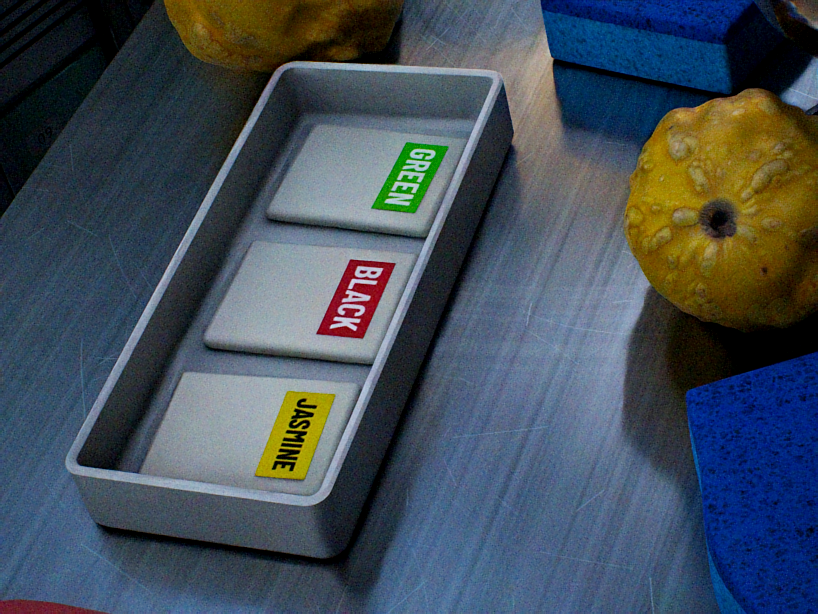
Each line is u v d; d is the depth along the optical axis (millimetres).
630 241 501
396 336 512
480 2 651
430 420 521
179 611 490
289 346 539
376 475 508
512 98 611
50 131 1386
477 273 558
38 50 1349
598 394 516
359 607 480
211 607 489
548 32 612
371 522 499
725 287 481
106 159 628
